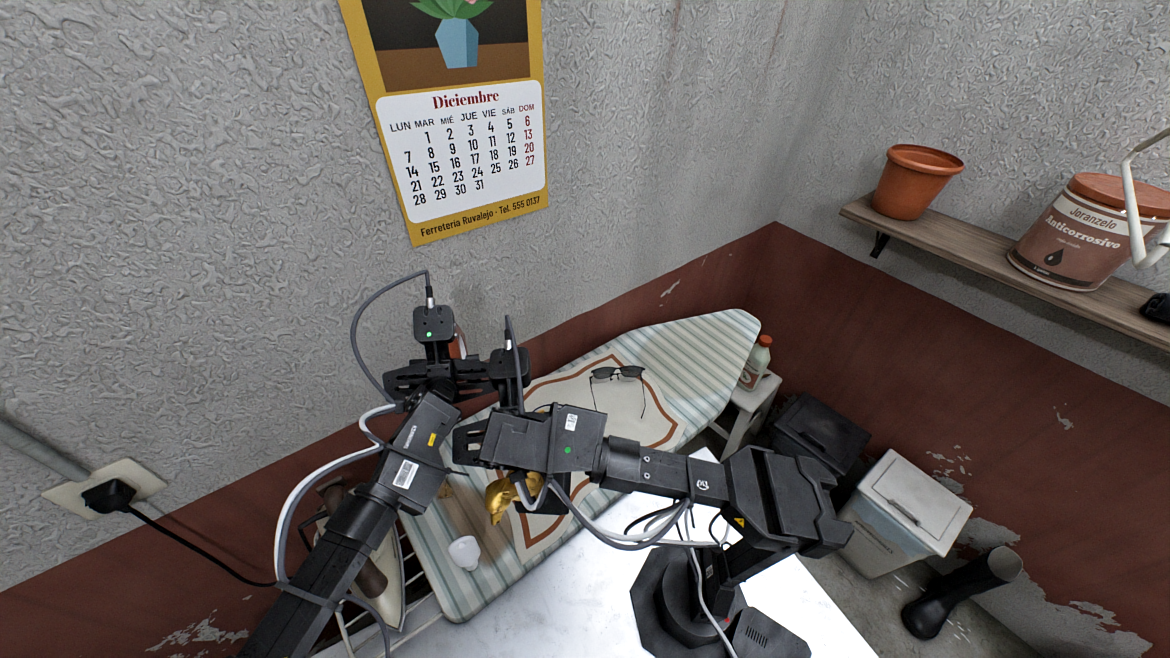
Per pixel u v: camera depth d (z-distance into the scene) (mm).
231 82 424
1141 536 1063
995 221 1031
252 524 754
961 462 1334
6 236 387
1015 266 909
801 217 1410
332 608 342
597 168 808
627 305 1164
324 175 522
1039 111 901
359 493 387
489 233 731
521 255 808
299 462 744
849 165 1231
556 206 795
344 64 474
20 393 454
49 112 363
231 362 576
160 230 453
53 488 518
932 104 1032
